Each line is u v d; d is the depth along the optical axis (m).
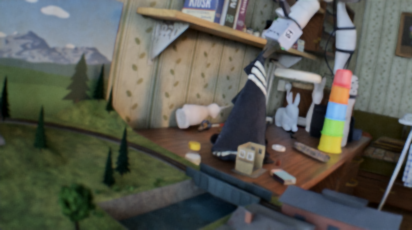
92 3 0.727
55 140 0.510
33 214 0.261
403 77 3.294
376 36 3.472
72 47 0.687
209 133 1.133
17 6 0.521
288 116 1.530
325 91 1.852
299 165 0.962
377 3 3.511
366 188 2.468
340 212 0.388
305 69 2.204
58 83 0.656
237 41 1.419
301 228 0.362
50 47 0.624
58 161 0.419
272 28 1.019
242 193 0.513
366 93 3.440
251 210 0.350
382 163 2.440
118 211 0.380
